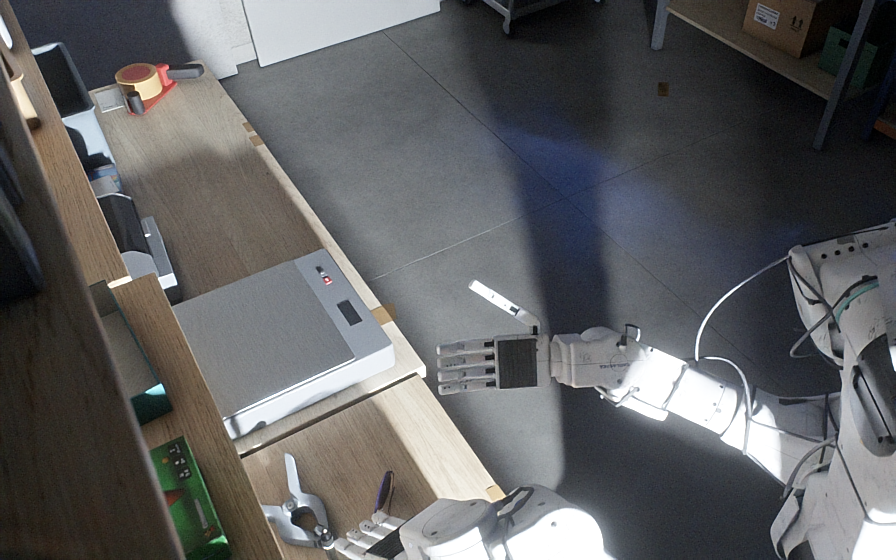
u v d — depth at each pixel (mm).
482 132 3590
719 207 3136
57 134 1311
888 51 3182
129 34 3658
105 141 1928
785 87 3692
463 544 760
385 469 1334
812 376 2542
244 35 4053
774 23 3472
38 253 382
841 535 994
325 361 1425
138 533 277
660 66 3886
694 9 3799
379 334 1471
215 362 1438
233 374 1416
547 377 1178
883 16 3399
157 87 2197
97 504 285
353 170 3442
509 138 3546
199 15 3771
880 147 3340
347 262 1699
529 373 1170
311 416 1419
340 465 1345
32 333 346
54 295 362
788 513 1158
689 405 1166
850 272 923
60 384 325
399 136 3604
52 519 282
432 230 3137
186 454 776
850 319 892
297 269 1599
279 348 1453
